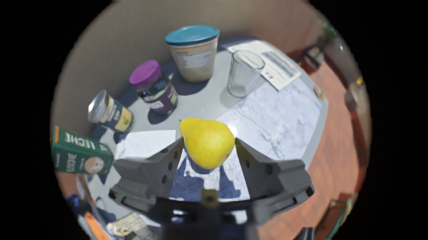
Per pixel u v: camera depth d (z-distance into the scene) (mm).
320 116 224
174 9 143
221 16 239
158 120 218
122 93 272
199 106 228
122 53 166
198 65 191
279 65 277
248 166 88
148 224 141
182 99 234
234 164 188
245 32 379
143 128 213
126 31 118
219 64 274
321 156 908
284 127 210
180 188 174
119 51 153
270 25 376
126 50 168
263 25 363
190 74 217
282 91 245
